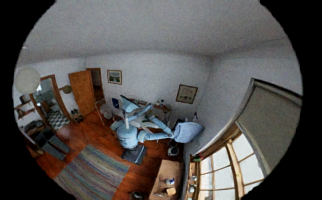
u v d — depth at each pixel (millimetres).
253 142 223
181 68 1470
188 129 1102
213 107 988
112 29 454
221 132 648
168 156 1490
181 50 1248
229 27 223
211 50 815
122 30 505
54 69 1031
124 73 1851
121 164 1111
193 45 814
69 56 1287
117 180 691
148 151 1605
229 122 577
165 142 1940
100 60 1891
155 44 1042
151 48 1367
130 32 571
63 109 1558
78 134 1485
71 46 602
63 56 1051
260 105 282
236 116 532
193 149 1073
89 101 2537
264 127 190
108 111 2425
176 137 1230
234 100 571
